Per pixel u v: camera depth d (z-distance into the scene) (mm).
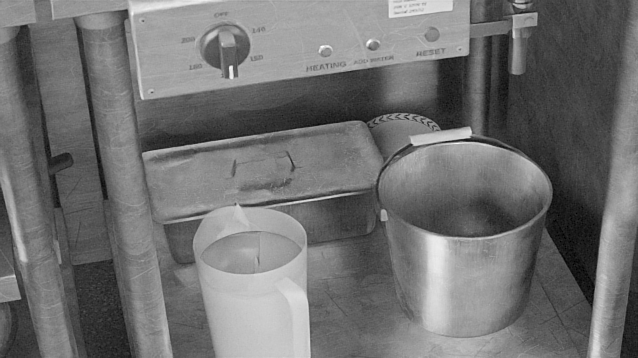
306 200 1977
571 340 1907
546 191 1860
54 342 1595
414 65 2249
